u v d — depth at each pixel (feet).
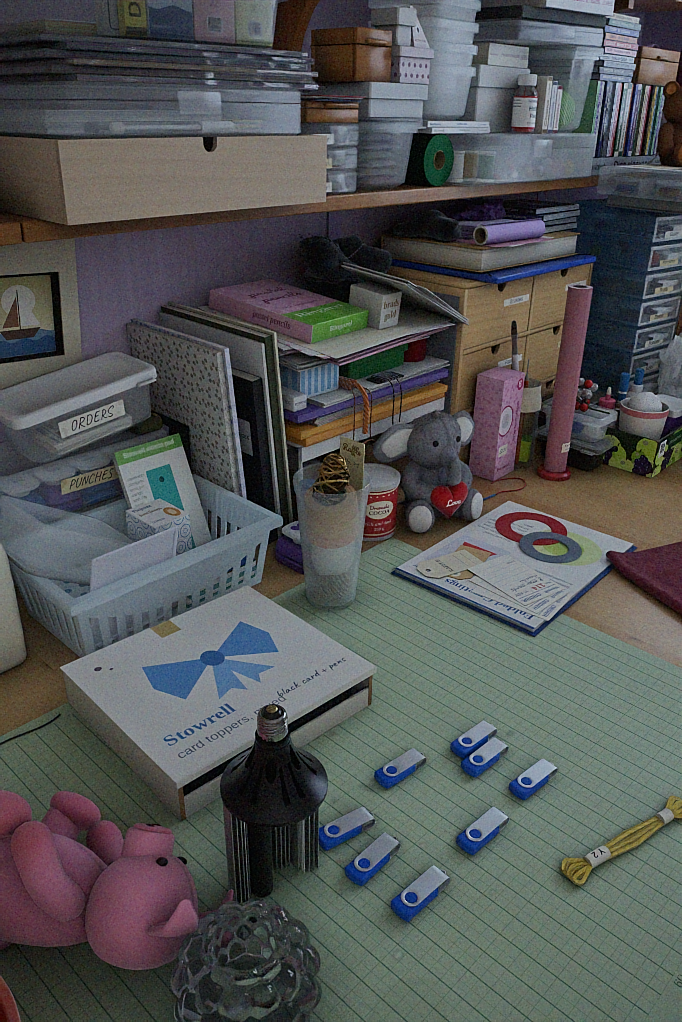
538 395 4.442
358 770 2.475
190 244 3.776
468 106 4.028
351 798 2.374
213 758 2.286
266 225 4.062
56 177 2.374
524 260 4.298
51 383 3.251
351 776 2.452
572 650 3.046
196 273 3.853
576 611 3.302
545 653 3.026
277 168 2.904
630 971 1.901
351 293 3.778
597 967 1.909
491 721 2.685
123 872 1.791
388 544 3.758
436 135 3.723
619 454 4.601
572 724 2.677
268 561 3.617
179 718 2.437
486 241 4.021
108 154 2.430
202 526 3.568
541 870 2.157
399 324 3.861
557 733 2.637
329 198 3.349
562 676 2.905
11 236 2.461
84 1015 1.783
